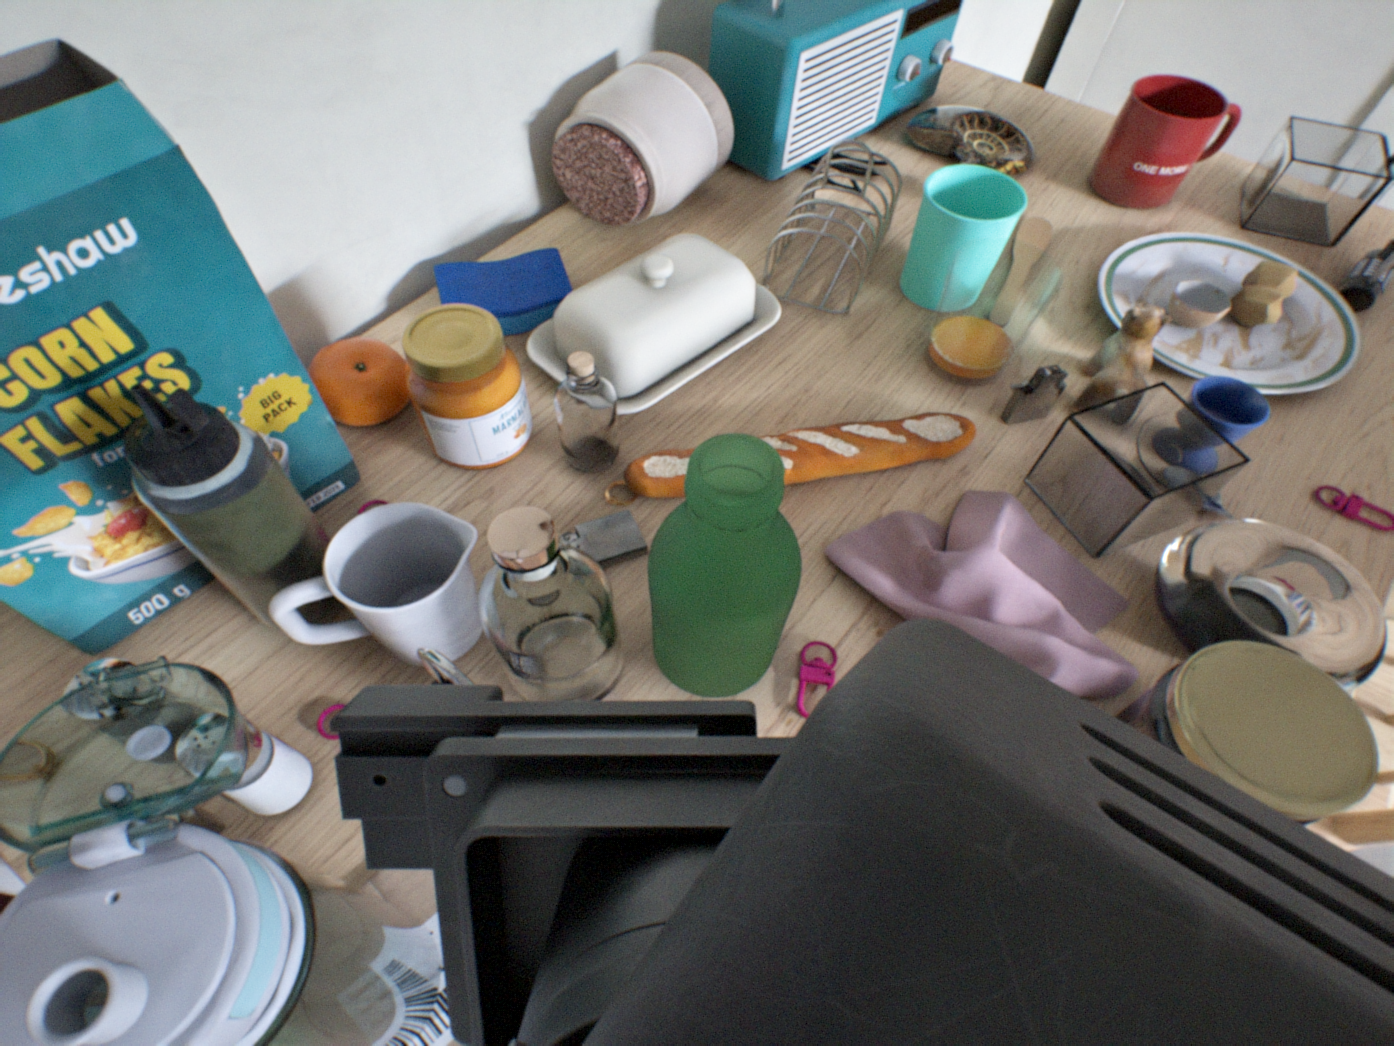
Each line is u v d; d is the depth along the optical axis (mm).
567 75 691
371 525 454
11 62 340
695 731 168
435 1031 383
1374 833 703
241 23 468
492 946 155
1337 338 662
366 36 532
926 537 524
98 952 210
